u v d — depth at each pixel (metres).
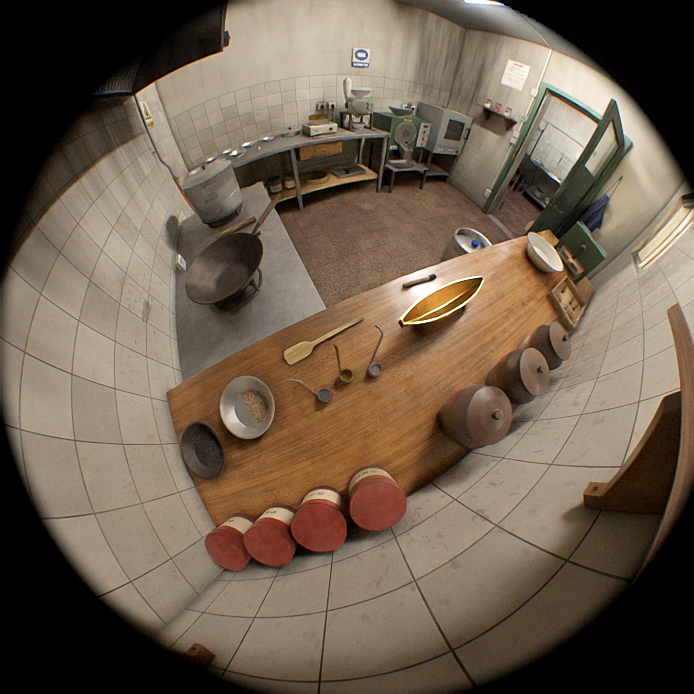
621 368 0.211
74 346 0.155
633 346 0.199
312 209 2.005
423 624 0.070
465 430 0.385
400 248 1.833
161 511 0.230
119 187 0.282
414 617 0.087
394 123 1.401
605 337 0.365
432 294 0.586
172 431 0.450
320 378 0.561
